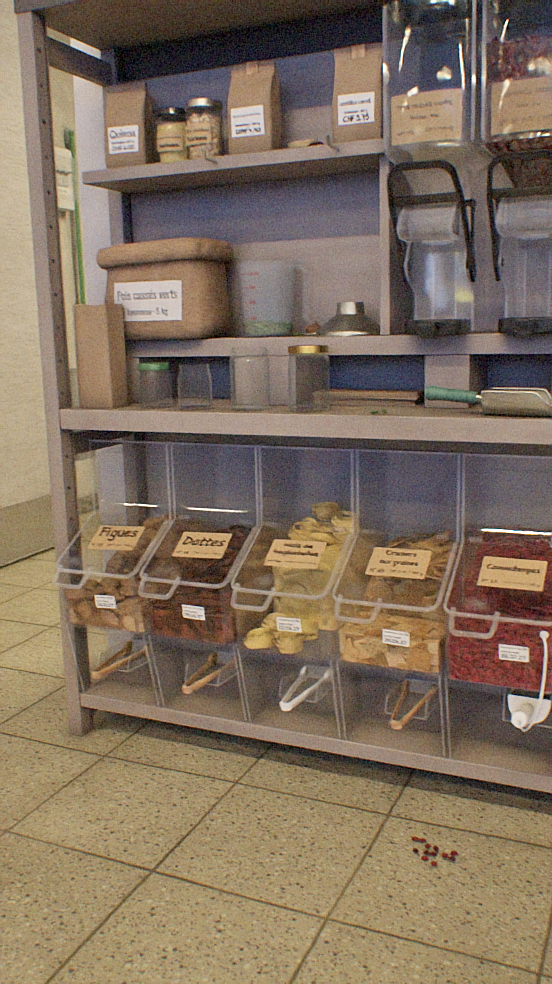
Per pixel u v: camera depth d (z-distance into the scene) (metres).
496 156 1.338
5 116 3.114
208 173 1.688
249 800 1.622
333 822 1.544
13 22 3.123
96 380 1.741
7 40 3.101
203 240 1.696
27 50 1.638
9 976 1.193
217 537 1.714
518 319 1.438
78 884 1.388
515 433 1.402
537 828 1.508
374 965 1.197
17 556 3.302
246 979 1.177
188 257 1.686
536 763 1.527
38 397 3.363
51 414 1.767
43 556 3.384
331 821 1.547
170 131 1.744
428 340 1.572
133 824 1.553
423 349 1.579
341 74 1.577
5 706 2.051
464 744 1.602
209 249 1.706
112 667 1.698
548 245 1.605
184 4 1.612
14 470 3.262
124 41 1.815
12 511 3.264
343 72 1.576
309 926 1.279
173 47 1.828
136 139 1.775
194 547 1.707
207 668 1.708
